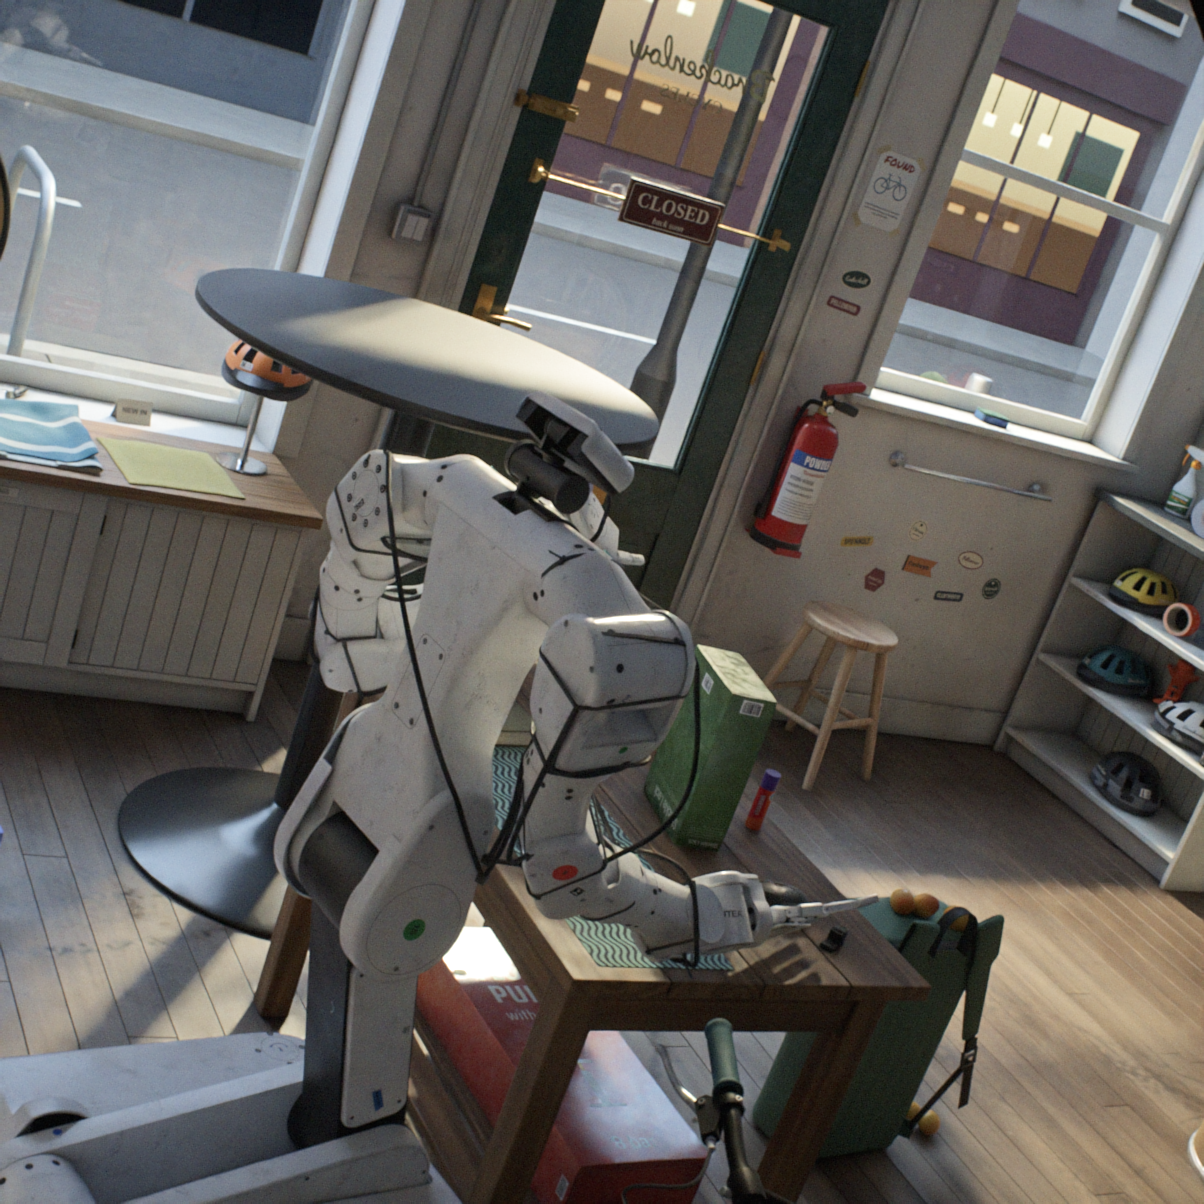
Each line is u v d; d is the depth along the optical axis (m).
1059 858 5.270
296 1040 2.511
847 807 5.090
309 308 3.419
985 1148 3.599
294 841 2.160
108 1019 3.032
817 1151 2.660
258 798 3.783
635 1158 2.621
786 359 5.016
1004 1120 3.729
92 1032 2.983
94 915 3.312
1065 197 5.400
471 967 2.974
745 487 5.128
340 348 3.193
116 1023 3.029
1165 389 5.702
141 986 3.155
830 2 4.622
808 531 5.328
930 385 5.477
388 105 4.214
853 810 5.084
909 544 5.522
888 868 4.781
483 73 4.299
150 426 4.346
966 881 4.873
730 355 4.949
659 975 2.321
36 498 3.826
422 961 2.107
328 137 4.378
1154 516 5.580
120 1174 2.205
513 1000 2.920
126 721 4.089
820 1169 3.335
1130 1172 3.693
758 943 2.366
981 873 4.962
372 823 2.078
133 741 4.010
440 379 3.226
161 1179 2.251
